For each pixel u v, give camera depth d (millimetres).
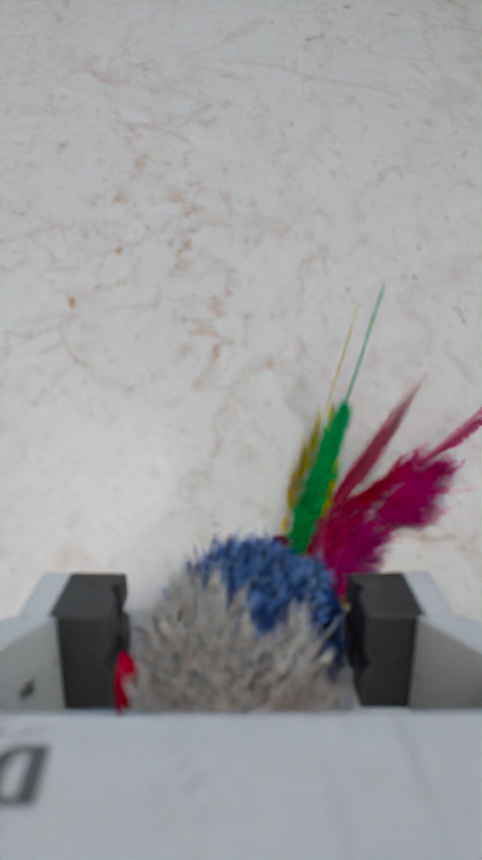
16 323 150
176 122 185
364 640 96
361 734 58
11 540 129
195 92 192
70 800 50
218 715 62
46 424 140
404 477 136
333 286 168
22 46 190
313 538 129
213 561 111
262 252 169
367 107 200
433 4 231
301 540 122
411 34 221
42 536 130
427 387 159
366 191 184
